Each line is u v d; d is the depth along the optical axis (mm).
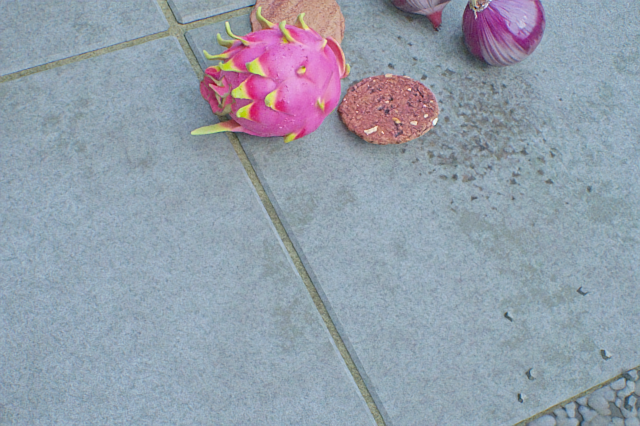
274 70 794
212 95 834
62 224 805
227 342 779
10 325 759
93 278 787
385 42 947
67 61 887
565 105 944
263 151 868
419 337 807
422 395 783
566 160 913
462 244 854
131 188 831
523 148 910
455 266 843
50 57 882
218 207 835
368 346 796
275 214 846
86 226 808
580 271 860
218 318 787
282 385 769
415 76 933
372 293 819
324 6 944
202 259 810
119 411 740
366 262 832
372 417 771
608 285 857
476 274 842
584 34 990
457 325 817
